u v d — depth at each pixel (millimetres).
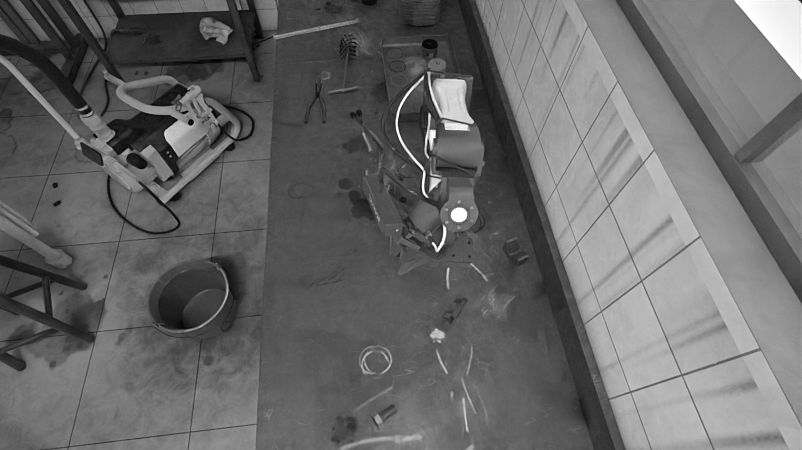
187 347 1792
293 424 855
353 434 849
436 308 986
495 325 970
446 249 1052
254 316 1867
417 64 1404
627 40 753
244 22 2593
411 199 1138
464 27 1516
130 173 1812
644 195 658
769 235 542
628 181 695
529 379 912
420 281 1019
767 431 481
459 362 926
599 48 744
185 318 1851
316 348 933
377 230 1087
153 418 1653
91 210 2116
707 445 574
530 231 1079
